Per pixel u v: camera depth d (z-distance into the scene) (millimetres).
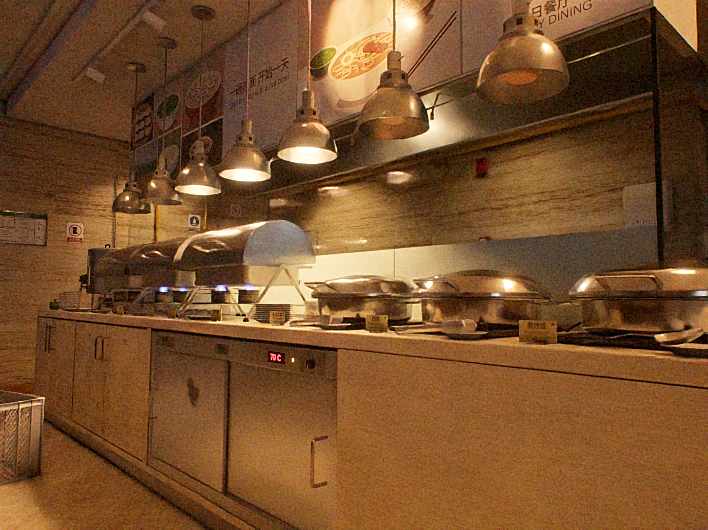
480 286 1457
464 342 1264
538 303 1448
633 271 1083
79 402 3396
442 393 1302
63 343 3722
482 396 1218
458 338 1316
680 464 922
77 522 2217
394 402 1416
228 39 3598
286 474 1800
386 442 1430
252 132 3317
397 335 1459
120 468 2923
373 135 2121
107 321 3088
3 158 5145
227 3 3161
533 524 1113
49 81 4323
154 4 3089
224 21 3366
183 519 2253
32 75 4401
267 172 2734
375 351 1480
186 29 3470
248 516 1909
